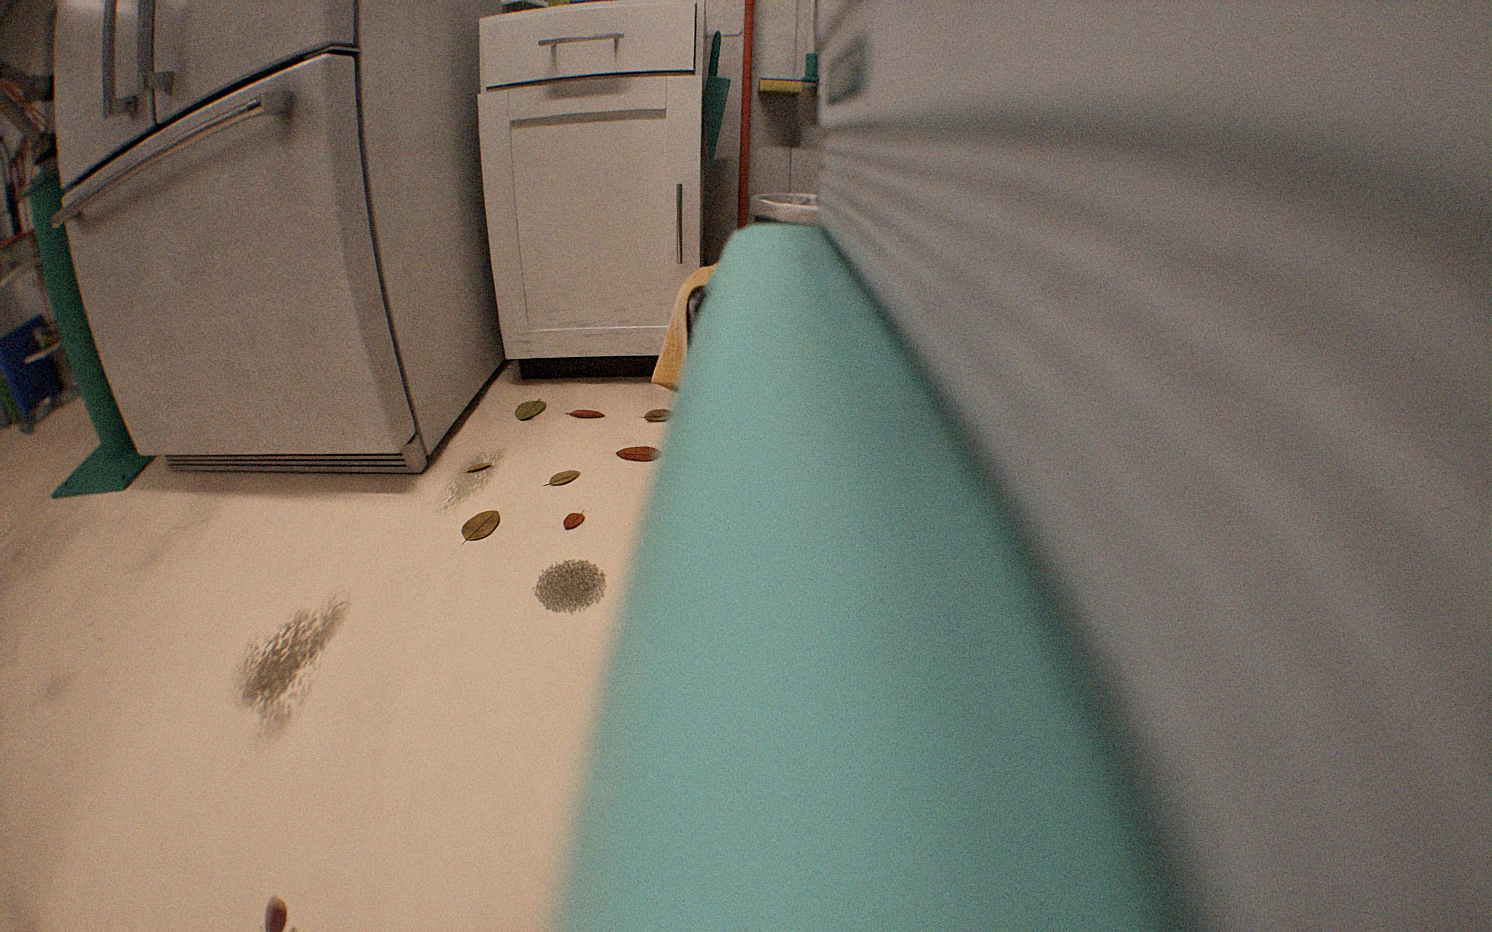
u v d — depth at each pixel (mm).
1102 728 72
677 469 145
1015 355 106
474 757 503
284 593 656
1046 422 99
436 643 630
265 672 531
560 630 672
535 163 975
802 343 202
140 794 306
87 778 271
